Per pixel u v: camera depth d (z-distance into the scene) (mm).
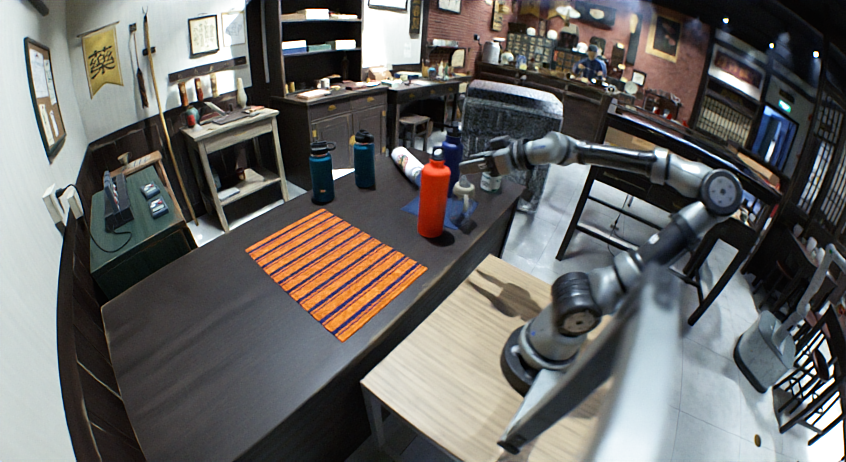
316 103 2070
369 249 783
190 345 498
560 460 411
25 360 137
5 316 126
